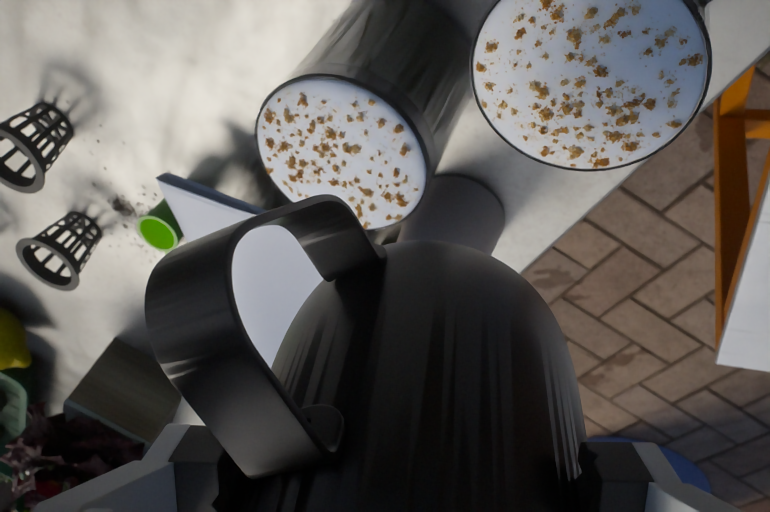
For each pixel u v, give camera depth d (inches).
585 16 9.20
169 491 5.05
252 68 16.54
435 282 7.04
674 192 53.23
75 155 20.87
